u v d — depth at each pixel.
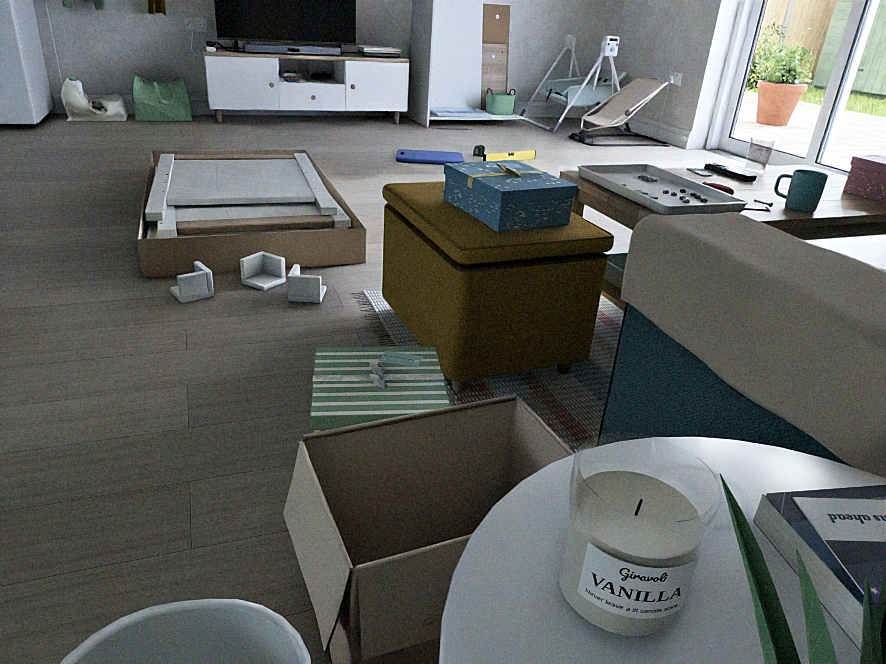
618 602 0.338
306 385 1.589
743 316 0.750
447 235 1.460
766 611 0.223
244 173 2.818
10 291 1.955
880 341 0.599
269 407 1.496
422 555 0.755
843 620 0.367
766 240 0.849
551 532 0.422
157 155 3.138
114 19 4.381
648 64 5.068
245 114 4.899
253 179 2.739
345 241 2.276
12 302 1.891
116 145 3.749
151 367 1.619
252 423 1.437
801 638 0.361
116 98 4.439
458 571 0.389
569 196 1.502
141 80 4.354
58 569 1.052
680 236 0.841
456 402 1.553
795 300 0.682
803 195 1.689
